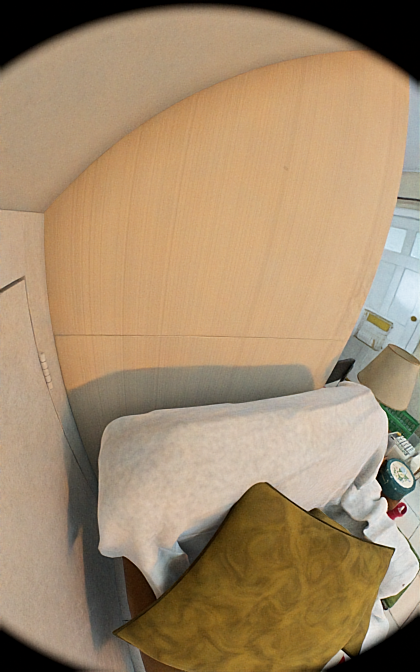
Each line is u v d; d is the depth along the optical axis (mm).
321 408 354
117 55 63
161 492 234
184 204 315
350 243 444
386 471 491
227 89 207
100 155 229
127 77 97
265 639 115
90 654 114
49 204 241
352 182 352
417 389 1414
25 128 79
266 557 190
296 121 258
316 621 123
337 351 663
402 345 1591
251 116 244
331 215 390
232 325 476
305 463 308
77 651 96
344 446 347
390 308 1715
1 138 69
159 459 256
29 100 57
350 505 417
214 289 417
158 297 393
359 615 118
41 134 99
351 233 429
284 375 632
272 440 305
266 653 99
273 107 237
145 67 94
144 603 223
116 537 234
